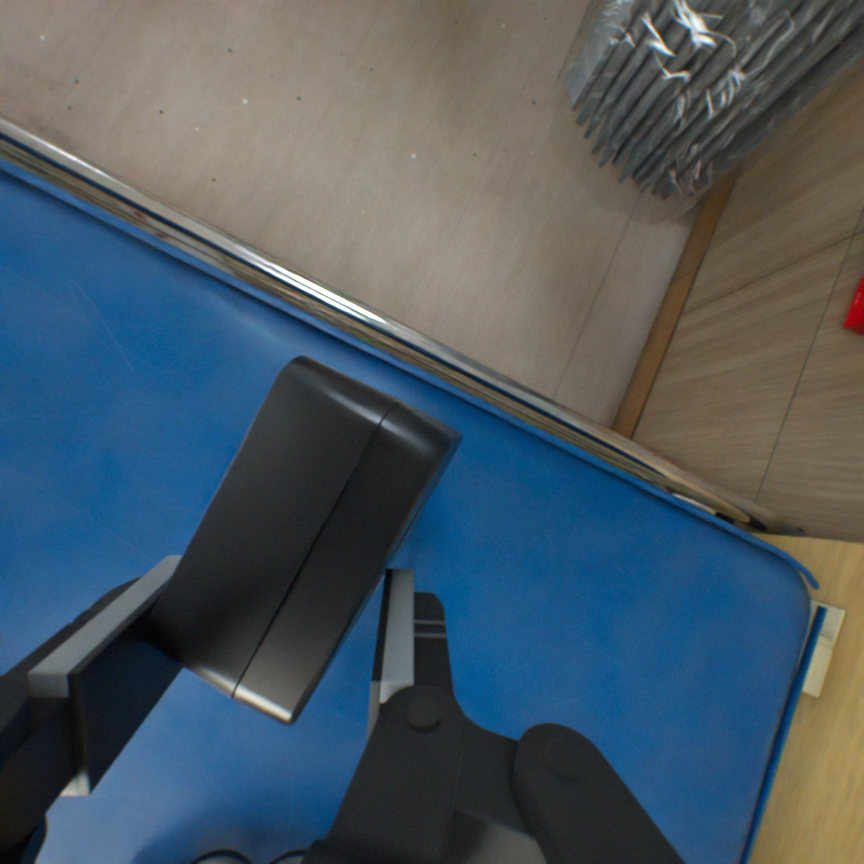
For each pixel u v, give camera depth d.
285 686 0.070
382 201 0.986
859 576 0.344
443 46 1.030
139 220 0.380
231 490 0.070
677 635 0.271
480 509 0.246
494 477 0.249
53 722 0.058
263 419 0.070
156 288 0.222
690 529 0.279
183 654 0.071
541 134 1.070
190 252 0.390
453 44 1.035
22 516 0.204
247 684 0.070
